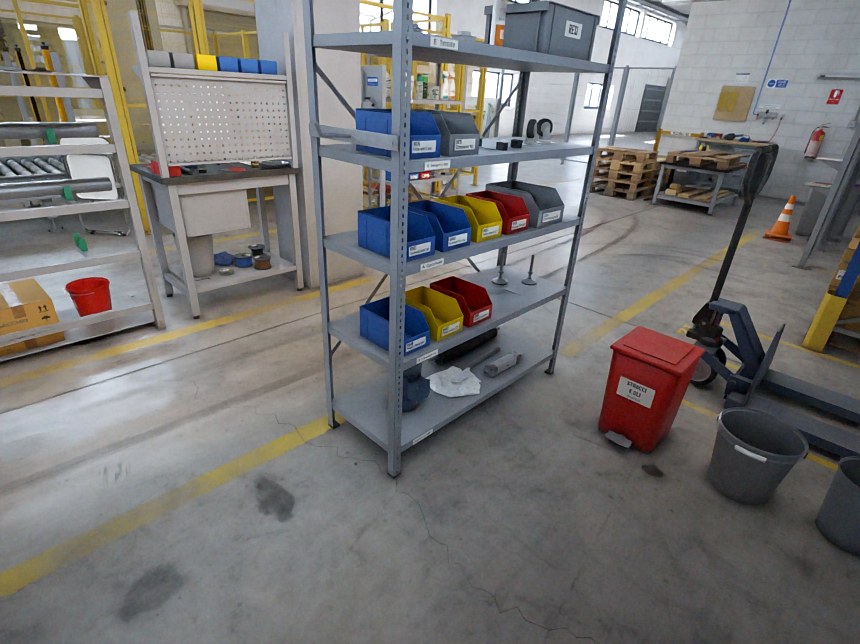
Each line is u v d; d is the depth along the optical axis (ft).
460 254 5.487
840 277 9.808
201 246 9.940
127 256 8.506
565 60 5.620
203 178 8.917
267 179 9.921
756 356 7.799
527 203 6.614
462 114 5.237
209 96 8.561
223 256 10.953
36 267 7.644
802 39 24.305
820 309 9.787
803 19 24.063
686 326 10.795
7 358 7.899
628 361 6.487
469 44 4.456
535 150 5.948
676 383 6.165
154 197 9.794
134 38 7.485
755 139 26.873
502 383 7.439
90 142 13.428
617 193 25.443
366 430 6.274
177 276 10.257
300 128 9.943
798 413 7.436
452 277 6.946
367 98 13.720
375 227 5.147
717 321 8.201
